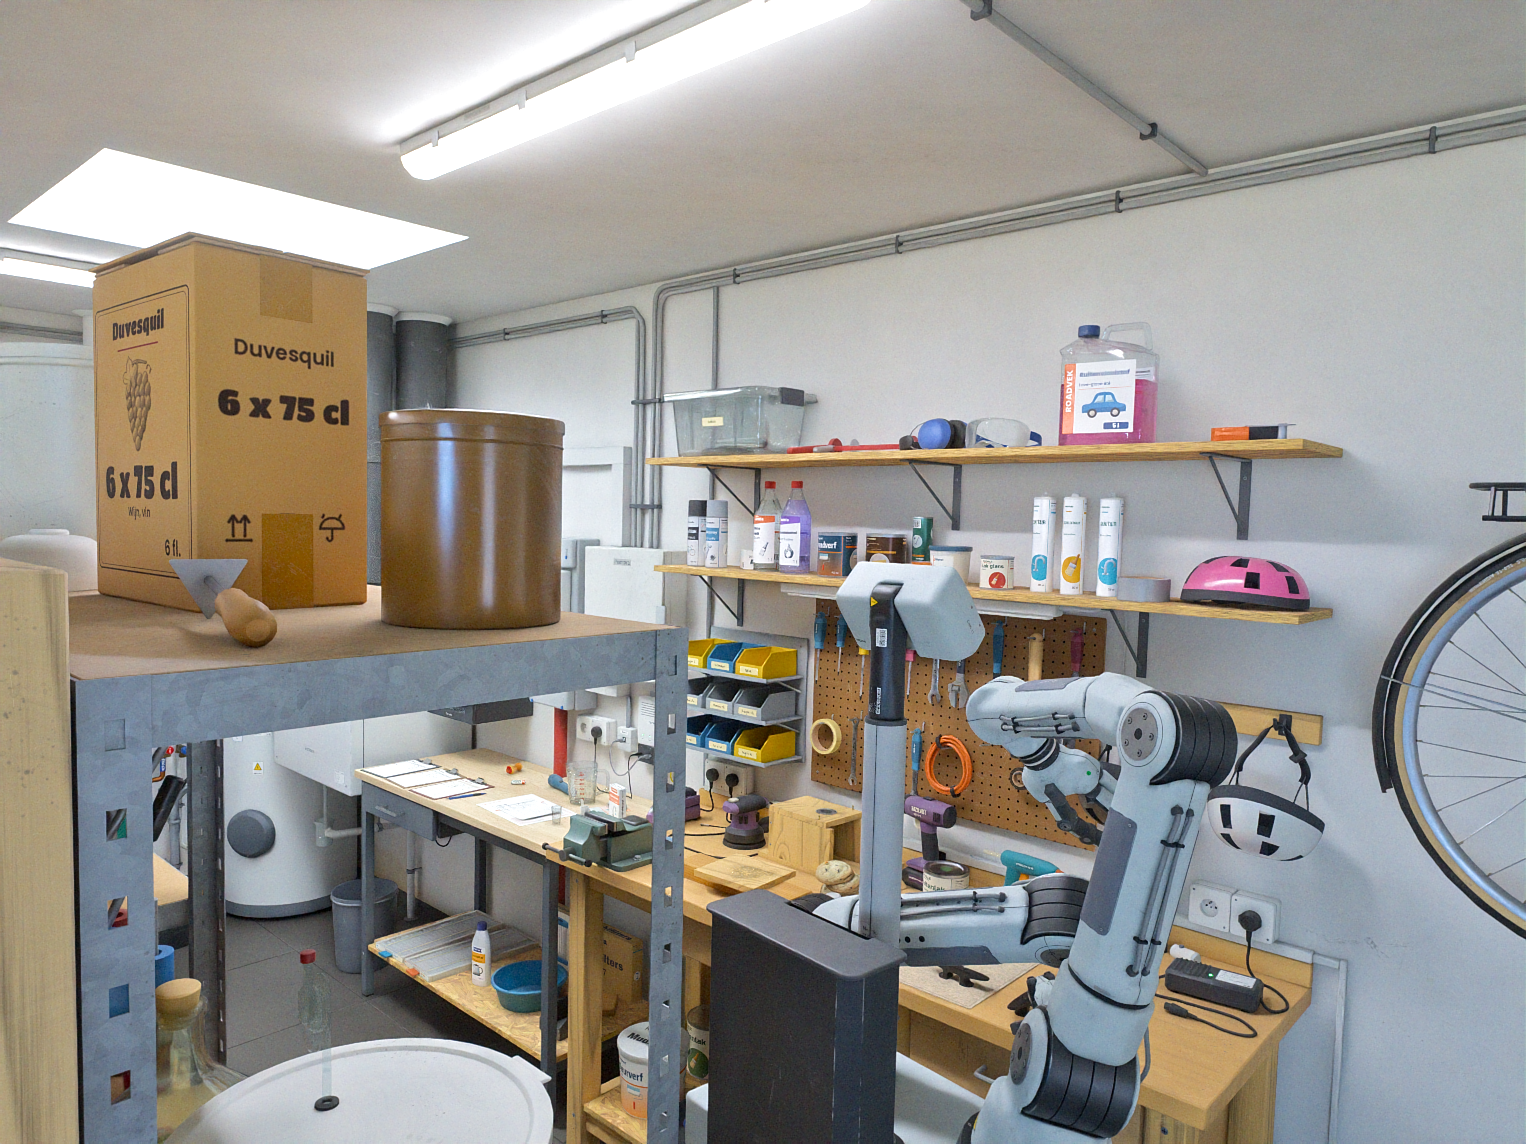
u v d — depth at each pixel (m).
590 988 2.861
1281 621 1.892
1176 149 2.031
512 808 3.324
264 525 0.920
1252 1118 2.078
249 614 0.676
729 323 3.164
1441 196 1.902
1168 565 2.268
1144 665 2.305
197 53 1.738
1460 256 1.885
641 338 3.414
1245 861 2.176
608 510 3.594
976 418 2.584
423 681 0.694
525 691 0.755
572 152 2.174
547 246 2.956
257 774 4.420
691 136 2.065
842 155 2.152
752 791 3.147
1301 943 2.106
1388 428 1.972
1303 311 2.067
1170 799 1.078
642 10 1.551
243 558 0.908
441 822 3.423
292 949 4.204
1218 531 2.193
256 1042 3.473
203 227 3.199
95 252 3.161
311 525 0.953
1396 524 1.968
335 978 3.957
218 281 0.877
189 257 0.865
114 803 0.559
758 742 3.039
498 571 0.815
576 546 3.563
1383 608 1.987
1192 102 1.839
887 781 1.240
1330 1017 2.074
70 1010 0.543
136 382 0.943
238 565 0.847
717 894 2.514
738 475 3.158
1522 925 1.587
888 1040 1.107
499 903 4.147
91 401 1.165
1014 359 2.507
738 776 3.130
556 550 0.866
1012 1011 1.951
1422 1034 1.965
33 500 1.168
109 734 0.557
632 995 3.395
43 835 0.529
